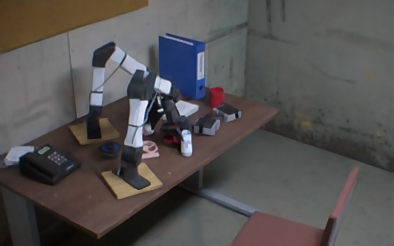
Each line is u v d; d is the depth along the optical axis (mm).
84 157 2580
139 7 3095
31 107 2712
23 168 2405
